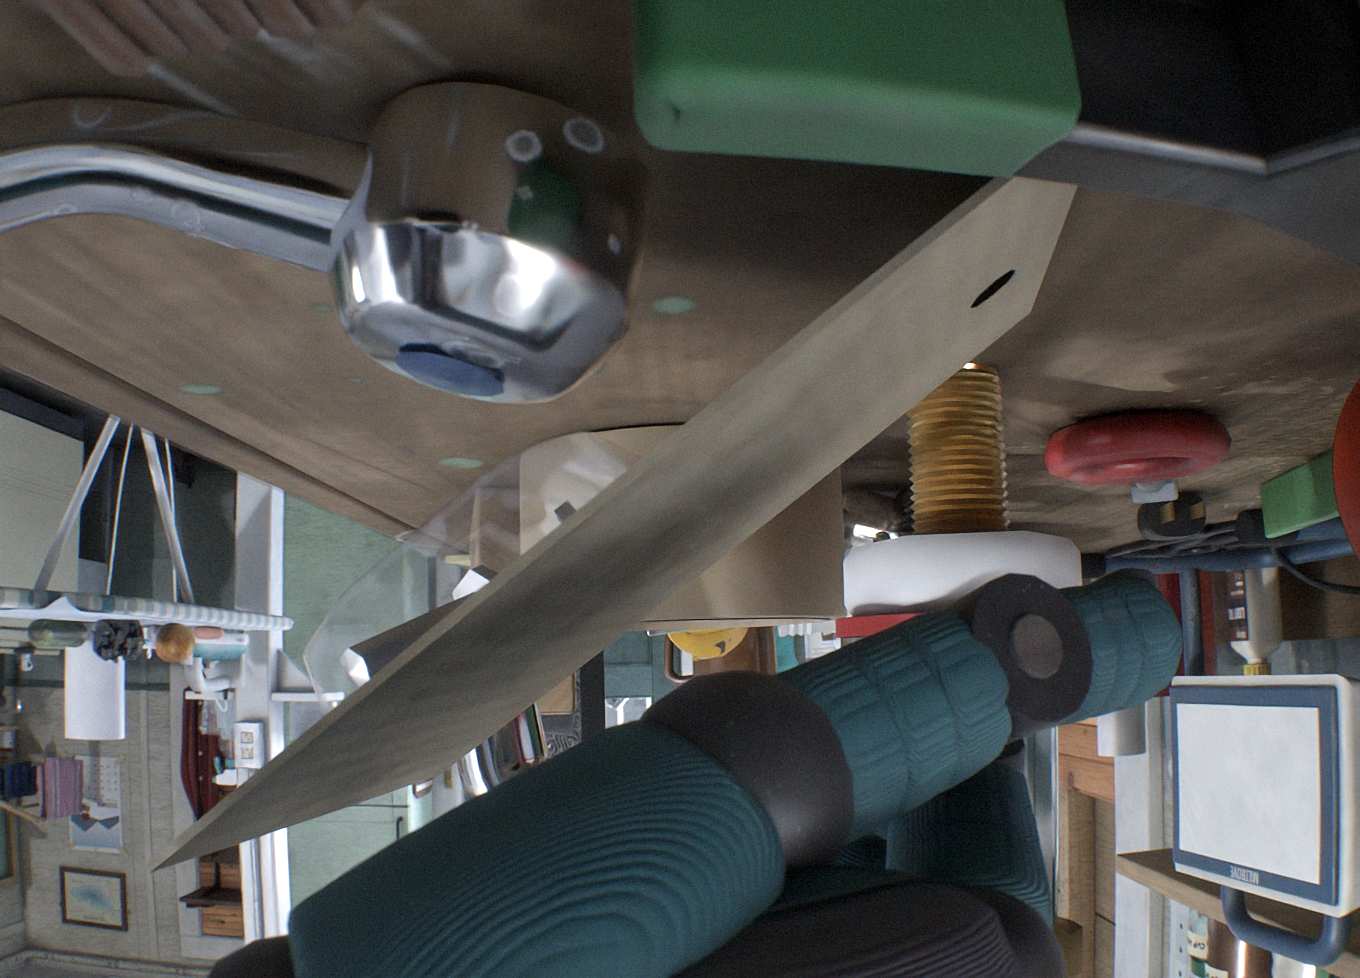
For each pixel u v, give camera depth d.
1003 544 0.204
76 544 3.860
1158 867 0.835
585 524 0.111
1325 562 0.759
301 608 4.075
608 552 0.129
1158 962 1.080
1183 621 0.705
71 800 4.110
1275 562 0.699
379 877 0.078
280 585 2.746
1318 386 0.244
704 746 0.093
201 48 0.071
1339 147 0.082
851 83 0.078
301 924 0.076
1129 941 1.134
